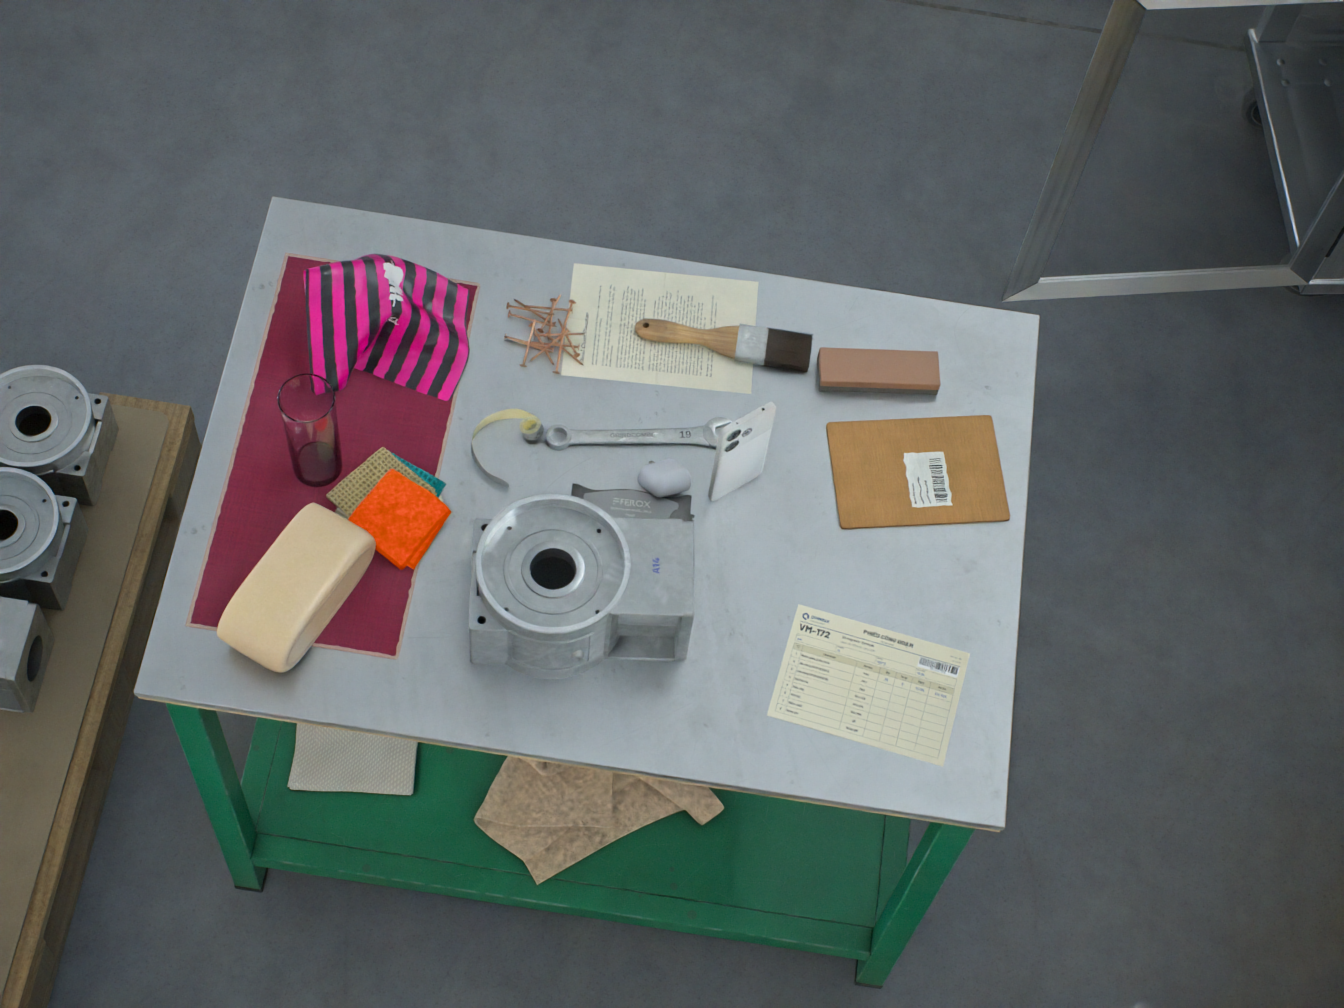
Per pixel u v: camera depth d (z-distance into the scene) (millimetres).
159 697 2372
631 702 2406
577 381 2597
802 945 2938
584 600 2338
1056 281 3406
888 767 2392
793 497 2544
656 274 2678
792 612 2473
